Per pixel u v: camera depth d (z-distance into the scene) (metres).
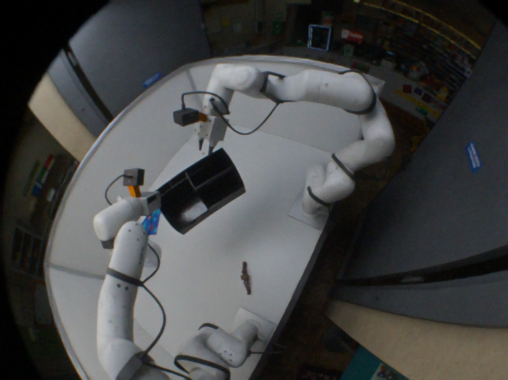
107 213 0.216
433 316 0.301
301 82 0.274
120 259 0.195
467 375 0.117
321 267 1.686
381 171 2.118
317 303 1.568
